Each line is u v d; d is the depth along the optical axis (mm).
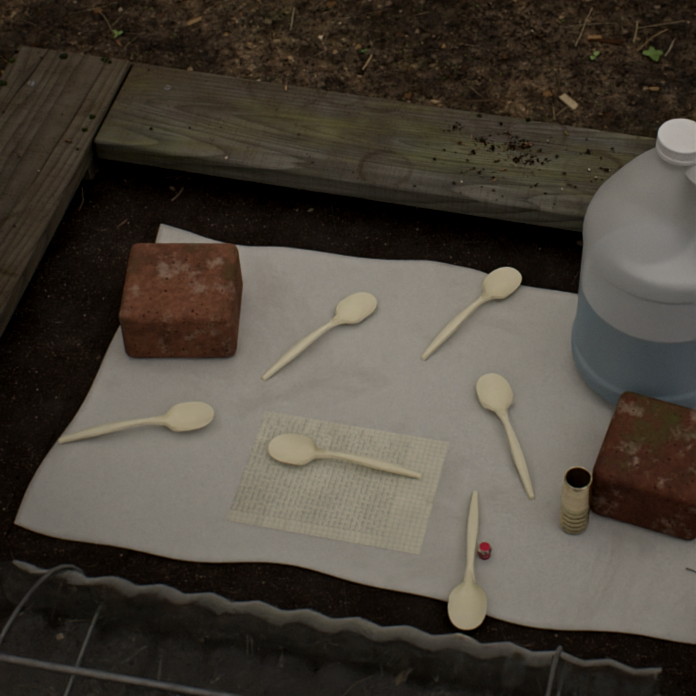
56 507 1644
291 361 1775
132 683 1260
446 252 1888
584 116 2870
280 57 2960
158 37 2989
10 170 1864
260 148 1896
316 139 1908
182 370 1764
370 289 1844
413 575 1600
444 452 1698
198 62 2945
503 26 3025
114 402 1734
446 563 1610
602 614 1576
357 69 2938
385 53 2970
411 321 1815
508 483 1674
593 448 1705
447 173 1874
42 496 1653
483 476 1680
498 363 1778
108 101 1944
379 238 1900
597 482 1614
